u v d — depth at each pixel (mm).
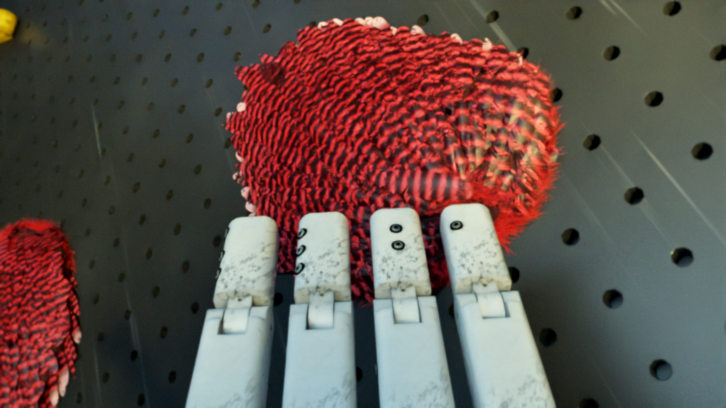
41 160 453
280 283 277
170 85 383
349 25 293
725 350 172
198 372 125
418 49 254
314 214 165
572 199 212
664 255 189
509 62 227
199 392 121
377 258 152
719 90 195
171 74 386
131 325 329
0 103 534
